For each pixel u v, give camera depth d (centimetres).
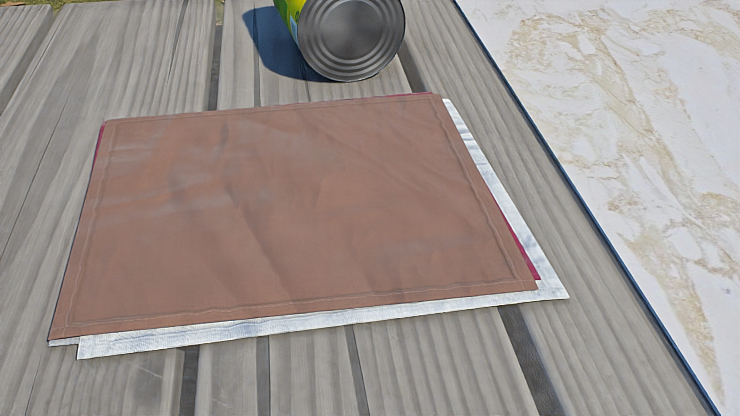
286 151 50.4
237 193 46.4
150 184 47.4
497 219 43.8
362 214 44.4
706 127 52.5
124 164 49.4
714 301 38.1
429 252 41.4
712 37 65.3
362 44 58.8
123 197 46.3
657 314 37.4
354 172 48.1
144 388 34.7
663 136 51.6
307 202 45.5
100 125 55.2
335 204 45.3
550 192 47.1
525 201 46.4
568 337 36.9
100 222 44.2
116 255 41.6
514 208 45.1
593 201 45.5
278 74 61.5
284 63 63.3
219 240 42.6
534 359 36.8
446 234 42.7
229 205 45.4
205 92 60.8
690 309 37.7
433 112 54.5
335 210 44.8
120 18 72.6
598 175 47.8
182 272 40.3
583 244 42.8
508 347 36.3
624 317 37.9
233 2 75.3
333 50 58.4
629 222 43.7
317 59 58.5
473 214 44.2
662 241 42.2
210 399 34.0
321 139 51.6
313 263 40.8
